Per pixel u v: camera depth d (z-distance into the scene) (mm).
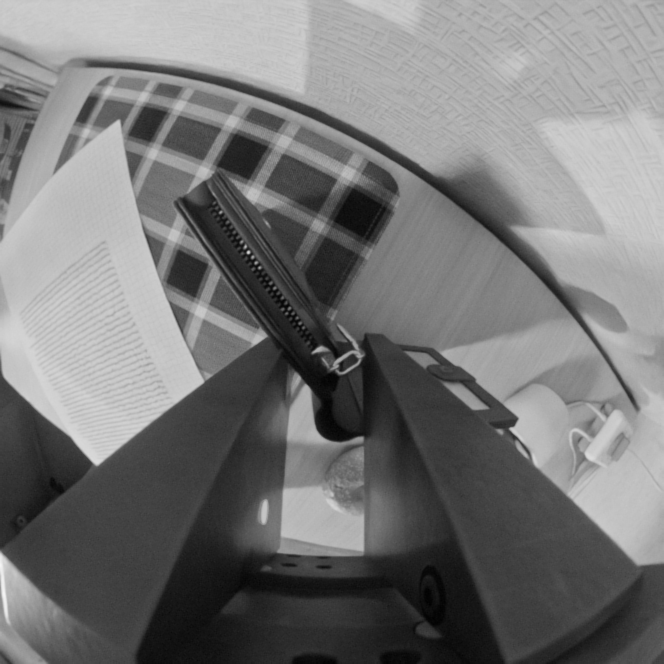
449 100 78
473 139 96
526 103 54
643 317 102
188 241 150
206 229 64
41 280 141
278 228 152
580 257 120
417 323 181
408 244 164
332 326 178
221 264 66
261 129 131
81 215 132
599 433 223
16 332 155
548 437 151
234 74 118
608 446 212
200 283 159
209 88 119
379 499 54
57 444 1333
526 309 184
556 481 281
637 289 89
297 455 211
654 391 165
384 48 63
